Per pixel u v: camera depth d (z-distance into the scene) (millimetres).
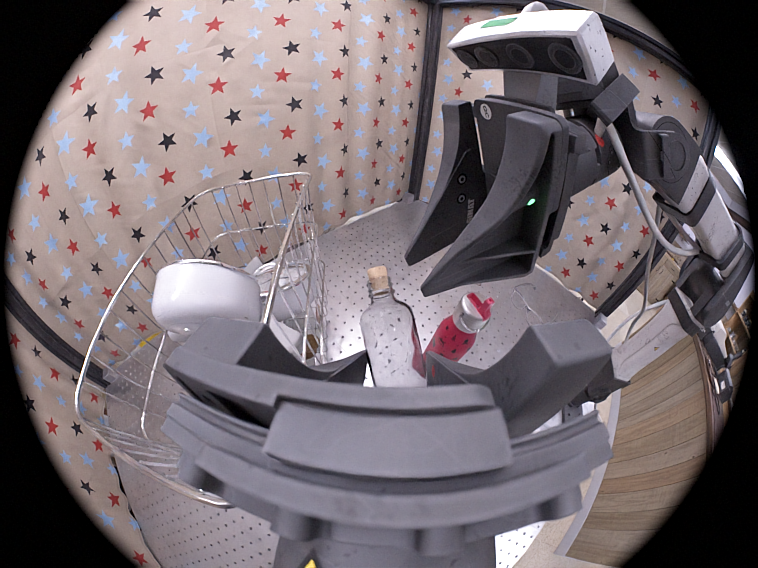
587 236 444
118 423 153
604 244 396
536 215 84
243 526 133
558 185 64
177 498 116
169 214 291
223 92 226
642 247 285
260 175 419
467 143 100
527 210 90
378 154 651
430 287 133
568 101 66
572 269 527
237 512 151
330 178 576
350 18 244
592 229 420
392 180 776
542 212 78
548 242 103
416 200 897
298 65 284
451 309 491
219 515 133
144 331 329
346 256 606
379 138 607
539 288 555
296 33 217
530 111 52
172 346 350
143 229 250
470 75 426
